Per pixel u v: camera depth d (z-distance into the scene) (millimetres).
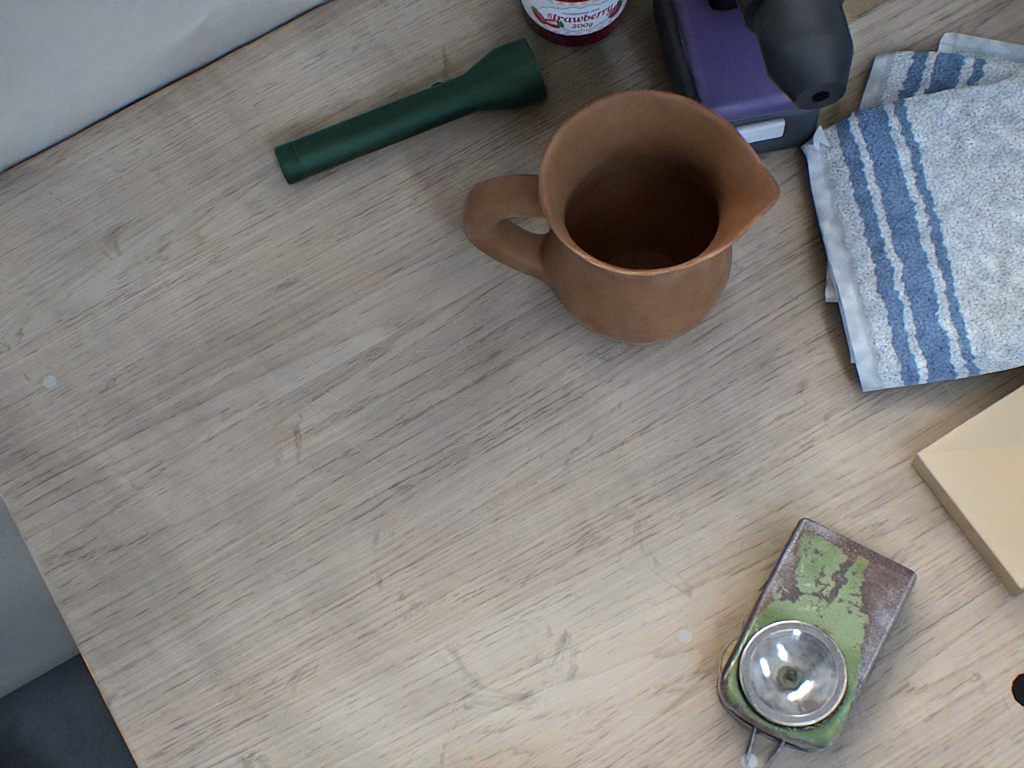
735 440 934
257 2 1012
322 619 912
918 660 888
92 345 973
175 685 904
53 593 925
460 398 951
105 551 931
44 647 1743
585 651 898
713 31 942
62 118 1007
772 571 902
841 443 930
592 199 941
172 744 893
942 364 919
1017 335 912
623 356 954
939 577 902
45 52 948
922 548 908
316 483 938
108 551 931
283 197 999
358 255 984
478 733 887
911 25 1016
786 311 958
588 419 942
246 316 974
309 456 944
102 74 992
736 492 924
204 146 1013
